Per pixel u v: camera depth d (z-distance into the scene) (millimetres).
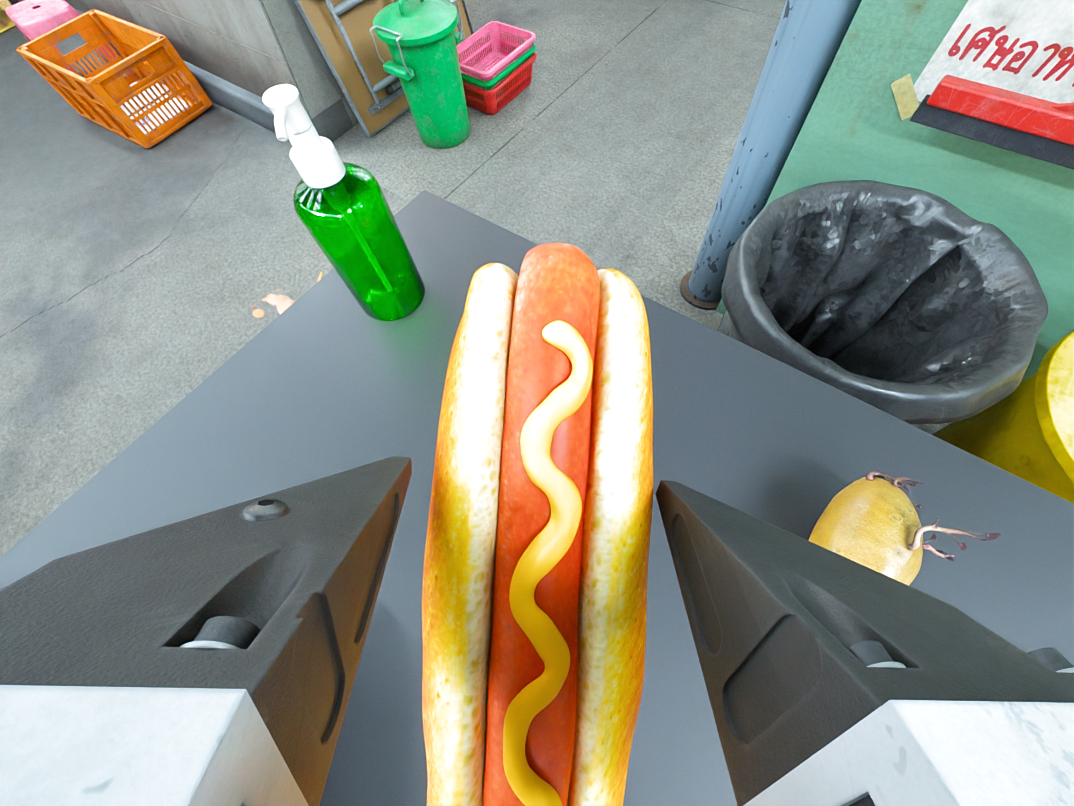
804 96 741
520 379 87
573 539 87
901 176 732
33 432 1175
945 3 563
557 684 84
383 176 1553
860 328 801
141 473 325
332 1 1389
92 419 1182
